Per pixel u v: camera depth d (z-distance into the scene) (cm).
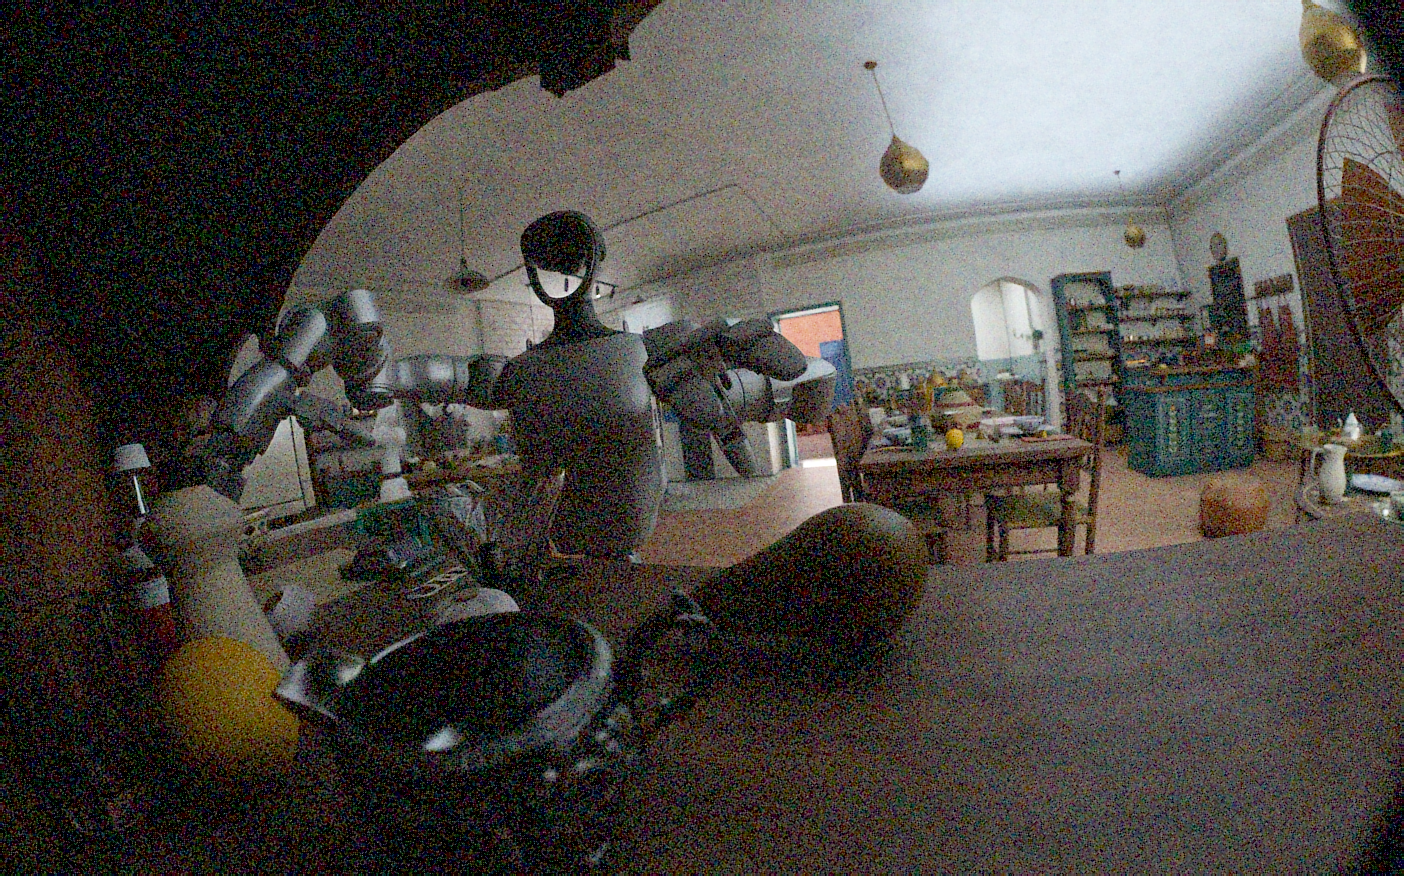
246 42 10.0
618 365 56.2
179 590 13.1
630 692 12.1
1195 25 74.6
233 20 8.3
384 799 6.9
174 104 10.2
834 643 20.8
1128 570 20.0
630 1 12.6
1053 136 246.8
